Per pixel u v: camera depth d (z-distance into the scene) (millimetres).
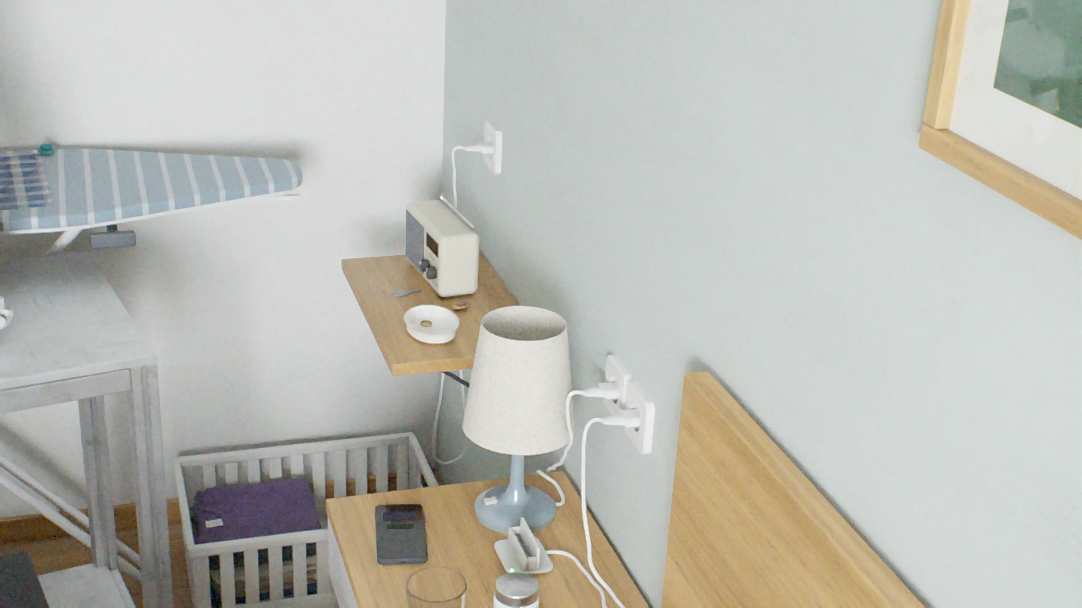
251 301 3013
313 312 3065
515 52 2446
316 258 3018
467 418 2115
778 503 1511
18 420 2965
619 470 2113
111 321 2262
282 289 3023
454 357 2334
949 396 1269
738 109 1631
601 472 2192
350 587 2065
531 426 2064
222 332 3022
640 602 2012
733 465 1613
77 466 3046
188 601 2898
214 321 3006
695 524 1733
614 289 2071
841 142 1414
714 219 1718
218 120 2838
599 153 2085
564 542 2142
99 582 2690
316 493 3150
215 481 3064
